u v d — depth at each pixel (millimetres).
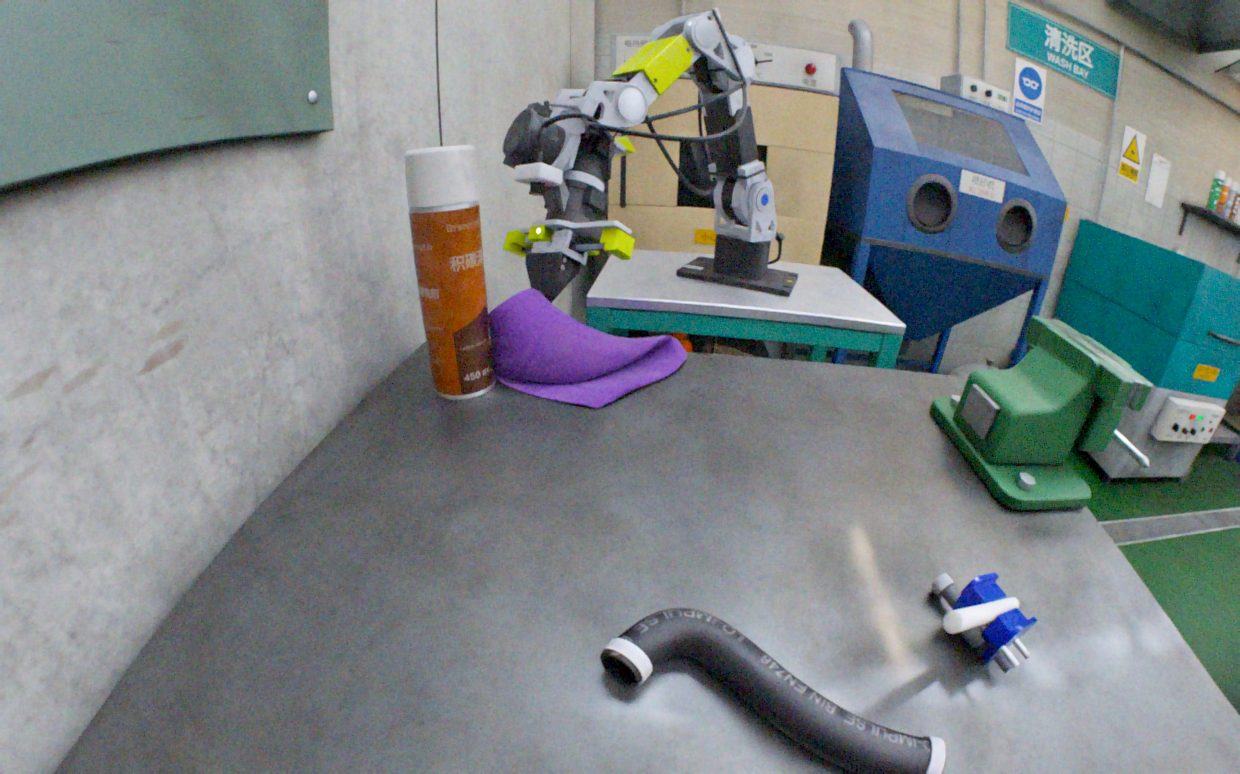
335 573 248
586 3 1401
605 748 170
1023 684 159
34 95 88
